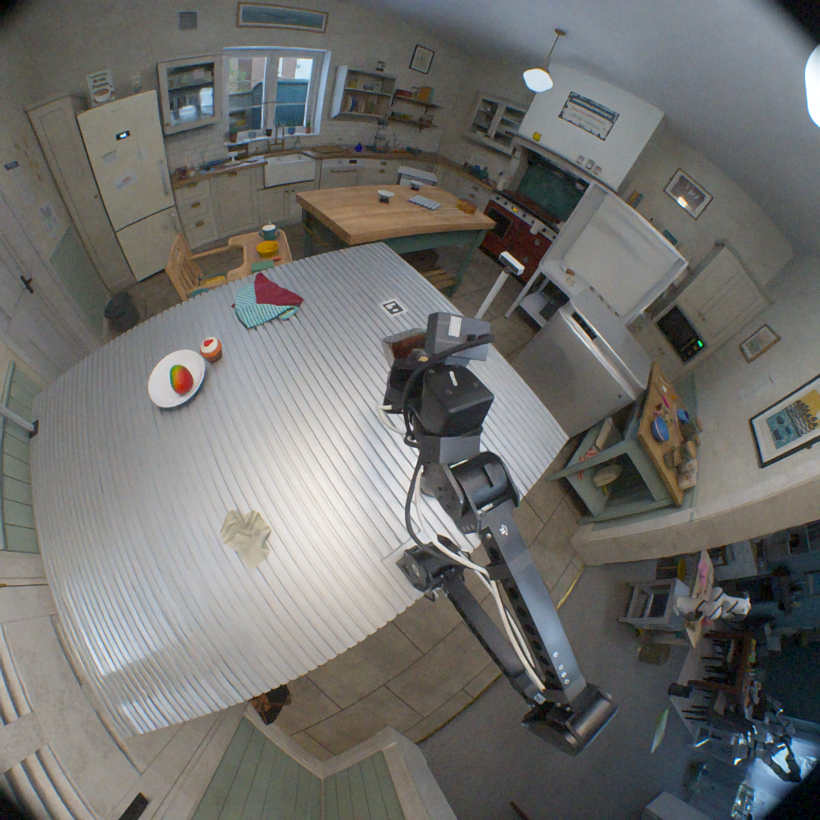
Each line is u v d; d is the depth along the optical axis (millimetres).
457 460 277
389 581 561
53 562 260
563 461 1923
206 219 1888
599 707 117
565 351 1419
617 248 1741
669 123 710
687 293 1458
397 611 526
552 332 1451
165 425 602
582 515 1720
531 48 873
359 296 1009
